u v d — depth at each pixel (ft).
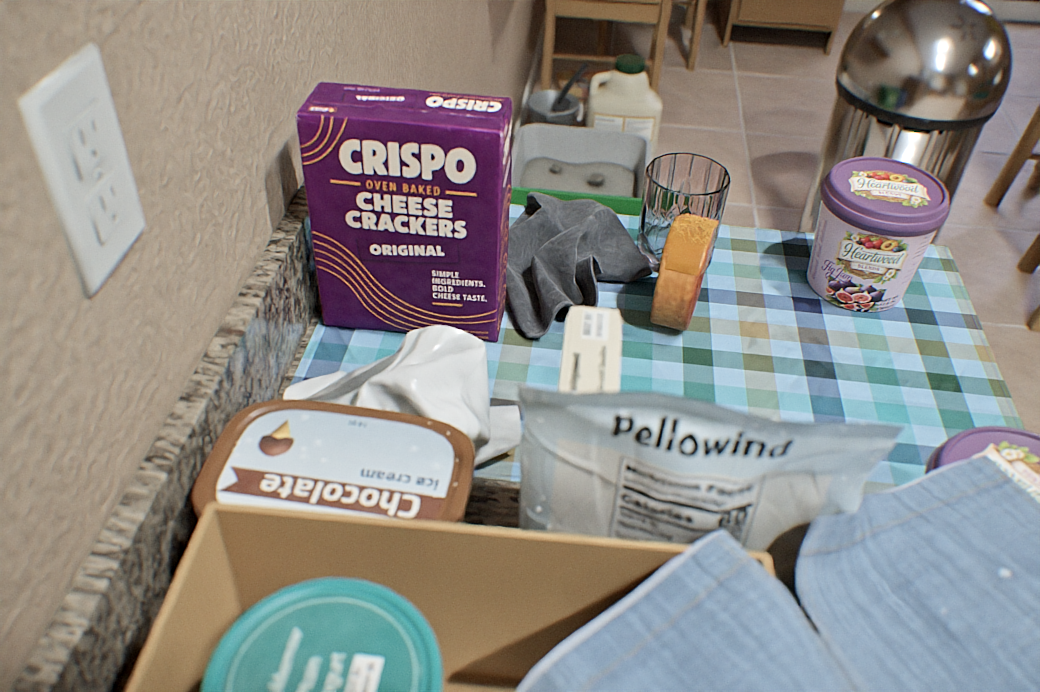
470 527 1.593
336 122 2.282
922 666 1.535
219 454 1.918
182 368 2.057
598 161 9.181
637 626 1.500
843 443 1.497
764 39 12.039
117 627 1.723
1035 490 1.870
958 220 8.958
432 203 2.397
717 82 11.151
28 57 1.392
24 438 1.486
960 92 6.488
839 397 2.590
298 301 2.613
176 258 1.968
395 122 2.265
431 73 4.621
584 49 11.762
